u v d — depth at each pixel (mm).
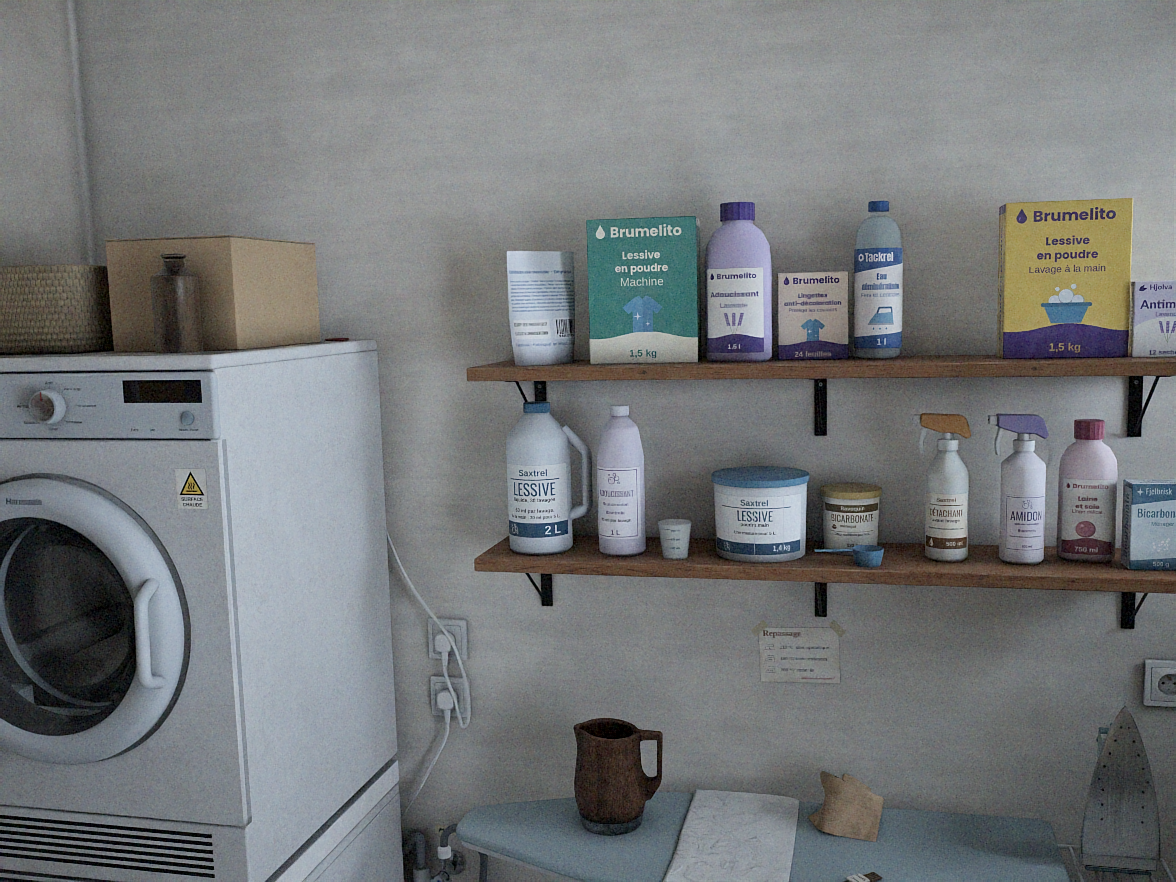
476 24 2119
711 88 2037
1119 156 1900
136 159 2314
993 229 1960
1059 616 2018
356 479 2104
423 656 2312
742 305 1919
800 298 1950
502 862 2331
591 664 2231
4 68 2131
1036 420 1856
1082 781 2046
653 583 2181
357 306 2246
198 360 1645
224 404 1671
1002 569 1847
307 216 2245
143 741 1755
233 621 1698
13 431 1730
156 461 1685
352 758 2093
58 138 2274
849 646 2110
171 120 2285
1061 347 1826
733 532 1945
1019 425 1860
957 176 1962
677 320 1956
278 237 2265
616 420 1992
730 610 2153
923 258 1992
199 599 1699
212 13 2236
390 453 2270
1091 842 1825
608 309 1972
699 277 1998
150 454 1686
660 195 2082
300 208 2246
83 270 1827
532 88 2110
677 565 1938
